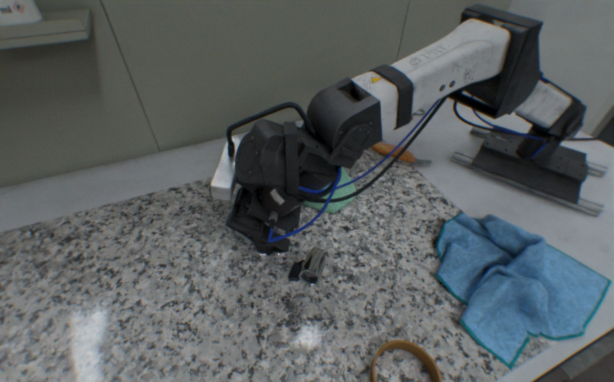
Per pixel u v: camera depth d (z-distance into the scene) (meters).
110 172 0.676
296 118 0.828
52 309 0.452
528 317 0.438
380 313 0.451
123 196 0.623
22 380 0.386
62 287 0.478
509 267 0.471
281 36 0.672
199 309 0.454
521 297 0.434
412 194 0.631
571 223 0.578
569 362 0.460
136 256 0.519
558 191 0.602
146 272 0.497
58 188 0.638
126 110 0.640
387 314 0.450
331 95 0.354
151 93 0.638
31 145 0.610
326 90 0.363
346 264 0.510
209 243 0.539
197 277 0.491
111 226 0.565
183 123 0.708
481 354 0.412
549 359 0.408
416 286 0.482
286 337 0.426
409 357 0.408
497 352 0.411
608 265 0.513
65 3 0.497
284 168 0.338
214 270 0.501
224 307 0.456
